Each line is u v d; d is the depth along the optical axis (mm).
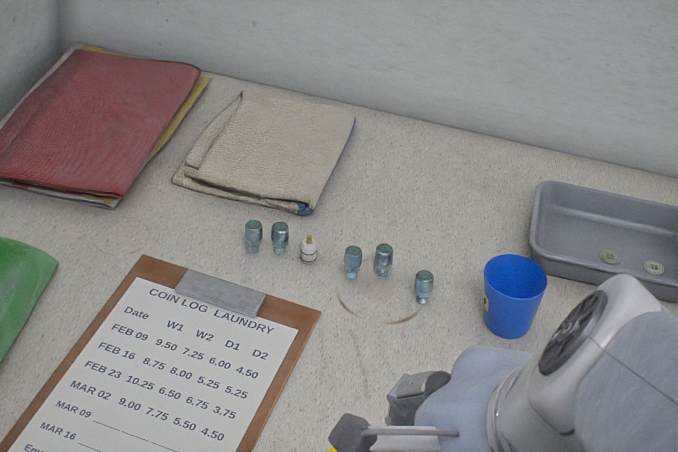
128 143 1331
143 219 1269
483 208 1338
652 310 445
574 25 1361
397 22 1428
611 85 1389
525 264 1168
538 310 1196
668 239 1310
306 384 1082
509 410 500
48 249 1213
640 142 1418
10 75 1466
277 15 1473
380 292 1199
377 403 1069
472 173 1396
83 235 1237
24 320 1105
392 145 1432
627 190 1392
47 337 1105
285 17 1471
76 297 1155
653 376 360
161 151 1380
